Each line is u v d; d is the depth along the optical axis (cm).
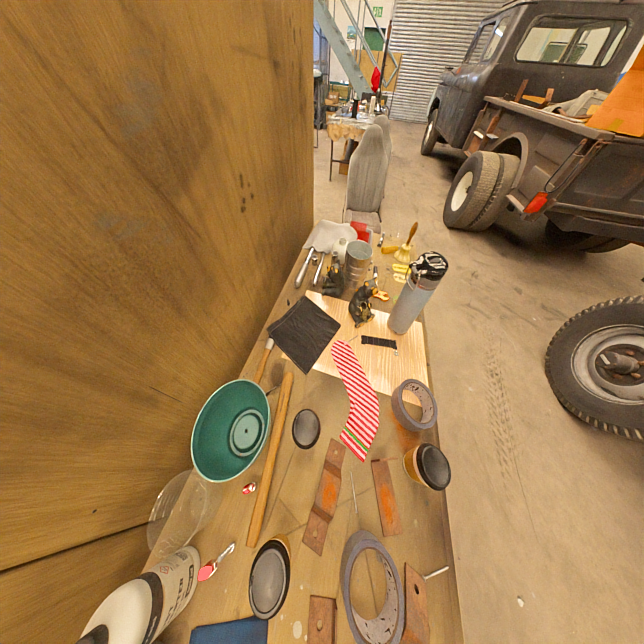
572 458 111.9
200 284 34.9
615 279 218.0
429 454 33.9
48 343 17.9
